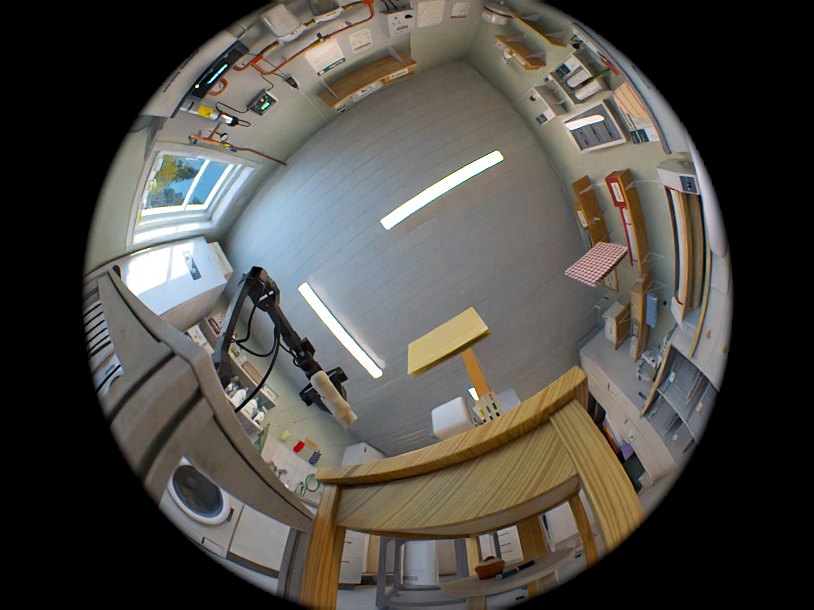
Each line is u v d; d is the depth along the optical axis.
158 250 0.663
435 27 0.449
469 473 0.191
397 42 0.587
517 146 1.330
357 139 1.357
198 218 1.077
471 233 1.623
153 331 0.053
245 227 1.584
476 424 0.487
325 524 0.167
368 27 0.358
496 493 0.144
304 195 1.515
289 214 1.566
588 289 1.758
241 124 0.628
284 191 1.491
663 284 0.642
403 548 1.042
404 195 1.531
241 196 1.369
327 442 1.991
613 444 1.160
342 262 1.717
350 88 0.844
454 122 1.291
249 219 1.560
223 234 1.534
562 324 1.901
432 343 1.203
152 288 0.575
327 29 0.271
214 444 0.060
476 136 1.329
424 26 0.430
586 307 1.834
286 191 1.492
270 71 0.364
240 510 0.386
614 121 0.367
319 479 0.261
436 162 1.431
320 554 0.100
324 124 1.261
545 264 1.688
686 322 0.264
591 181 1.013
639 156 0.391
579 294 1.780
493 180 1.465
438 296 1.810
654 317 0.715
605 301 1.624
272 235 1.625
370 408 2.296
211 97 0.254
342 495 0.236
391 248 1.676
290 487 1.151
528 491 0.123
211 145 0.570
